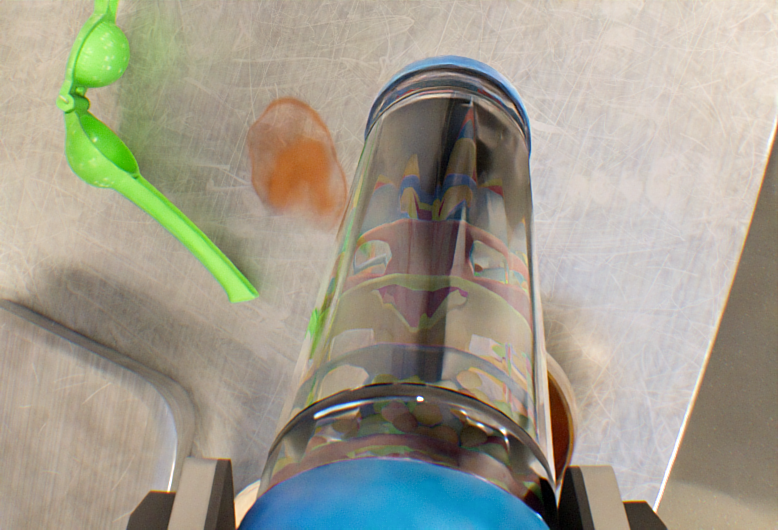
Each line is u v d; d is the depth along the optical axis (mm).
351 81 662
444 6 637
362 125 656
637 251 574
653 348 565
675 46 573
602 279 582
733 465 1330
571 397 532
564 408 565
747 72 554
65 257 757
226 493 138
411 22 646
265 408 673
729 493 1329
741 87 555
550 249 597
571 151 596
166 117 723
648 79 579
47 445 755
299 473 130
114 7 728
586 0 598
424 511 118
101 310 739
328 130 666
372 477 123
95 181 687
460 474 126
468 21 630
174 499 137
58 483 748
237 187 694
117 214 737
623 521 128
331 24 671
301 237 670
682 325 559
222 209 698
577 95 597
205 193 705
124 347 728
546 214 600
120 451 724
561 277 593
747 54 555
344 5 667
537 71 608
